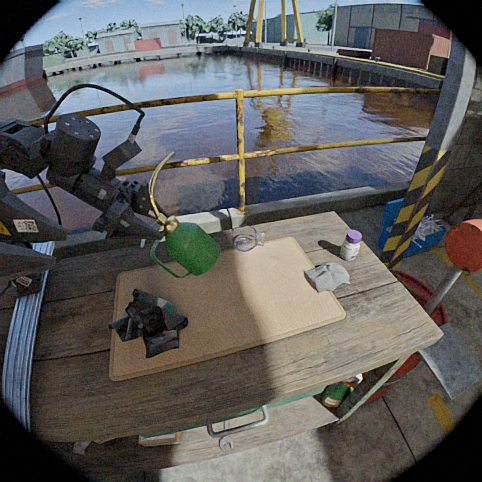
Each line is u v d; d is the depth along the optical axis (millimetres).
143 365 453
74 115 345
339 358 457
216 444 848
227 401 407
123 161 356
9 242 487
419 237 1753
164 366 452
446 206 2292
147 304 467
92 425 371
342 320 519
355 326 507
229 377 439
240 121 1658
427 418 1014
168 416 389
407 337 479
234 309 546
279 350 475
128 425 375
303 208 2189
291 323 516
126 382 431
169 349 472
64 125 319
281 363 456
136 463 788
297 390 422
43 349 474
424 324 498
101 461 779
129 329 478
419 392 1119
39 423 360
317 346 478
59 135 318
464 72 615
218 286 596
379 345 471
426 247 1897
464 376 651
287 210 2159
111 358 463
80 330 512
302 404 948
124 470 764
